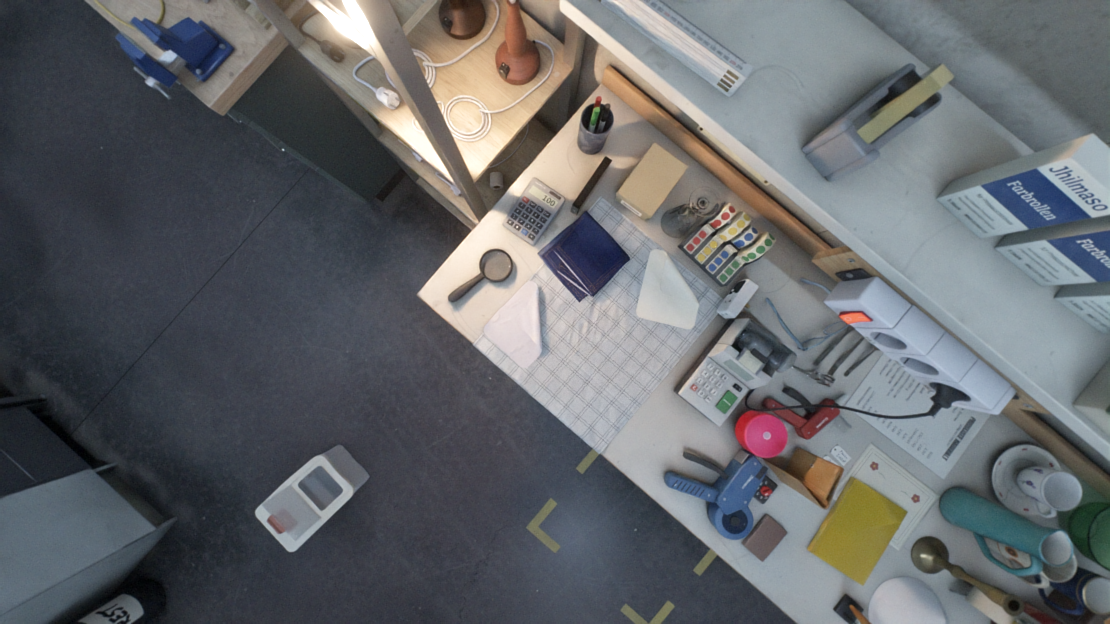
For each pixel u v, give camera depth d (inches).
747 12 16.58
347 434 66.55
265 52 33.33
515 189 32.28
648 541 65.56
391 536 65.80
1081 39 13.24
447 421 66.56
